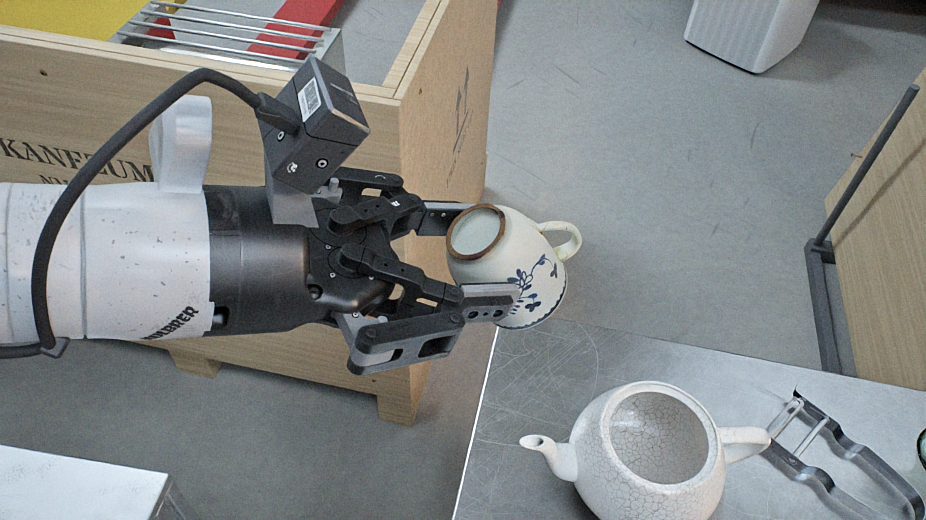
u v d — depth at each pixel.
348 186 0.406
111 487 0.724
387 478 1.297
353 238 0.369
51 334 0.285
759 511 0.587
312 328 1.176
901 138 1.512
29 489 0.719
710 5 2.230
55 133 0.949
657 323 1.567
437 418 1.385
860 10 2.585
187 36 2.279
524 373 0.670
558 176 1.889
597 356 0.686
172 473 1.287
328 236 0.363
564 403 0.649
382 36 2.328
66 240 0.280
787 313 1.601
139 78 0.841
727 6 2.186
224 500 1.257
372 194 0.902
